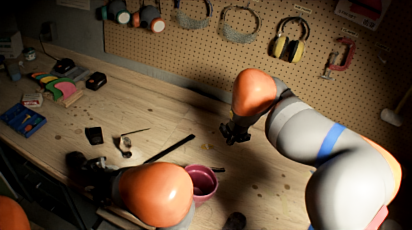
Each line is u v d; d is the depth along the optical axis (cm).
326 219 34.4
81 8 123.8
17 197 143.8
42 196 130.6
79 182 84.6
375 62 86.5
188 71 122.7
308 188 39.4
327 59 94.3
